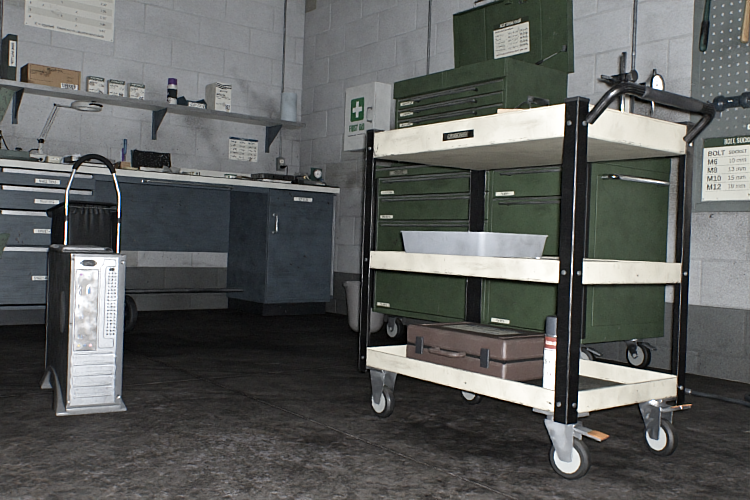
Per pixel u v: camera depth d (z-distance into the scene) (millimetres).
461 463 1864
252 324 4700
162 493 1573
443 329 2252
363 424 2227
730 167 3235
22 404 2331
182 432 2066
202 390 2637
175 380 2801
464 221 3647
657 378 2058
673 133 1956
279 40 5916
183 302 5490
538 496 1637
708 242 3334
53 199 4321
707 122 1926
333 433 2111
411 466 1825
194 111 5236
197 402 2444
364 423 2240
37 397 2436
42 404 2340
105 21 5094
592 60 3845
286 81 5965
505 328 2338
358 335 4335
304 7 6049
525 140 1843
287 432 2105
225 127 5656
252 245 5350
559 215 3197
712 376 3307
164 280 5402
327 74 5767
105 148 5121
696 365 3365
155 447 1911
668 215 3493
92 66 5054
